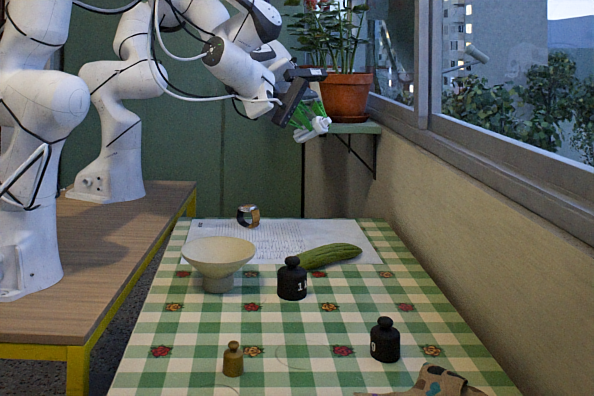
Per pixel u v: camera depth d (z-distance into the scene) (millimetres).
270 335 875
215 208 3659
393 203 1475
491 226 887
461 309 1003
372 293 1030
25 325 868
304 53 4137
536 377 744
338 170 2355
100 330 915
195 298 999
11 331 849
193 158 3664
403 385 751
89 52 3647
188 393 727
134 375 764
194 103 3674
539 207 782
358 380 761
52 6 1036
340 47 1651
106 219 1395
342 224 1424
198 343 849
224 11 1748
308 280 1083
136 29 1699
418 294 1029
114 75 1575
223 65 1228
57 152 1030
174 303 978
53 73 1003
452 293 1048
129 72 1581
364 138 1849
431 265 1168
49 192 1025
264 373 774
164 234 1362
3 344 848
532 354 755
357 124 1648
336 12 1624
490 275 888
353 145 2036
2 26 1114
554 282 705
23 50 1035
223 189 3674
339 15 1658
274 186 3666
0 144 3494
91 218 1401
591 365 627
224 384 747
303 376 768
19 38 1015
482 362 809
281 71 1563
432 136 1248
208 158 3667
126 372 771
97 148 3631
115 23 3659
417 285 1068
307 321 922
